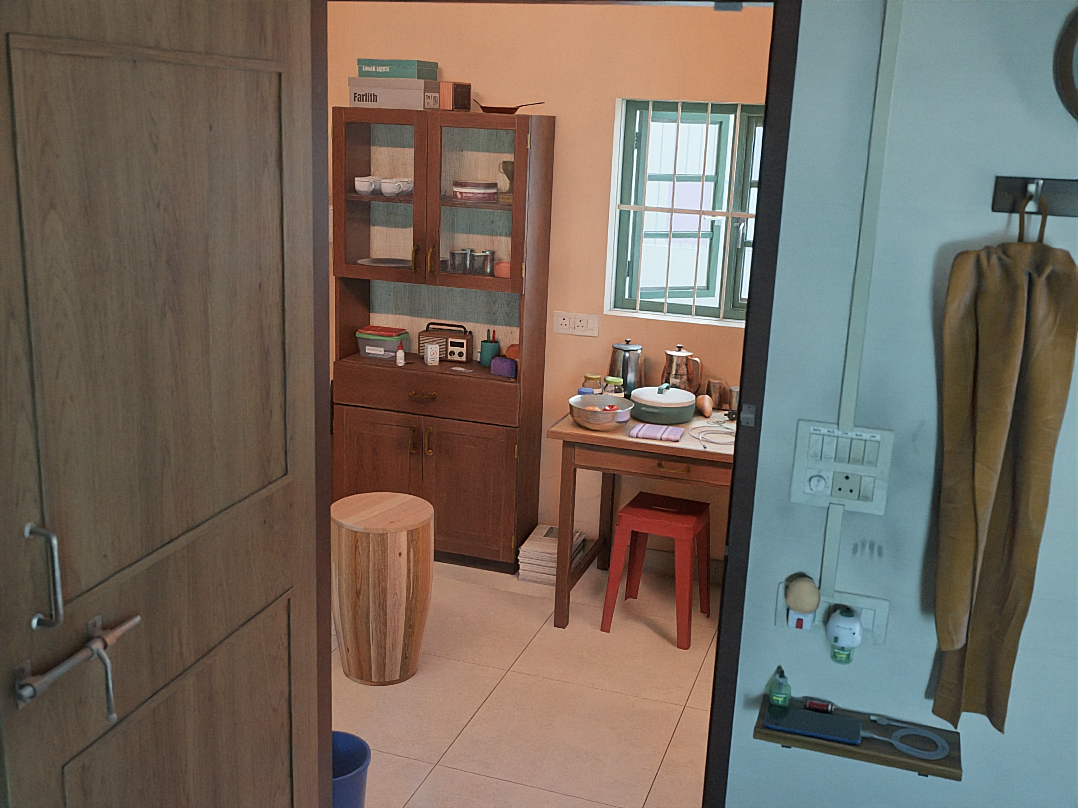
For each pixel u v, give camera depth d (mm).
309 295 2137
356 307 4599
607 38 4165
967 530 1762
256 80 1873
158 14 1604
